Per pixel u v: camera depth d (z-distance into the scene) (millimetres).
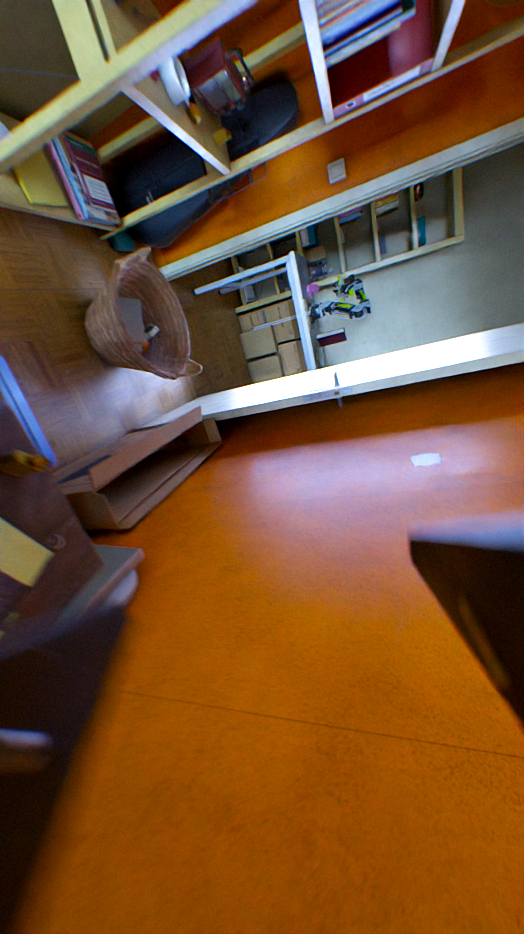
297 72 1533
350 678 416
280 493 950
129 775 379
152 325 1730
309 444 1279
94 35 750
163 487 1211
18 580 398
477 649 75
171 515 1004
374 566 585
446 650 417
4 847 57
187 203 1761
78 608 611
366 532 681
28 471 413
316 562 635
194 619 580
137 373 1848
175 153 1690
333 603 533
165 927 270
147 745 405
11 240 1265
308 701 404
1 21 923
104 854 321
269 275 2840
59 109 823
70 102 810
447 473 814
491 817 279
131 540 920
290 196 1799
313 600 549
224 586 640
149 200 1794
